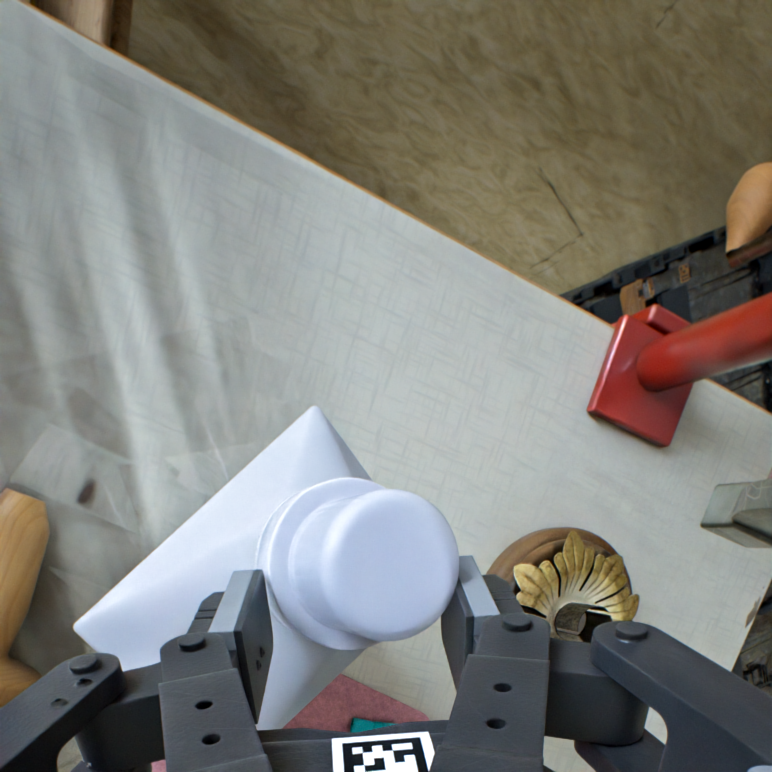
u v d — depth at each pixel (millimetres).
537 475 370
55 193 274
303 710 369
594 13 976
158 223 287
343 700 374
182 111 278
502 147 995
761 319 282
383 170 960
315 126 921
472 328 336
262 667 144
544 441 365
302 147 924
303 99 908
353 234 309
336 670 205
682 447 390
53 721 97
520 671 90
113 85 269
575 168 1032
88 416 301
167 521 323
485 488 363
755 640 1233
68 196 276
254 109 896
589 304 966
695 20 1017
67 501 309
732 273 1010
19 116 264
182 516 325
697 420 387
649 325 356
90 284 287
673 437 386
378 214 309
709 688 92
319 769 84
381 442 341
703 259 993
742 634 443
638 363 356
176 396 309
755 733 83
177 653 113
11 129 264
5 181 269
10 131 264
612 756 112
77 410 299
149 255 289
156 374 304
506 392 351
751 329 287
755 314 285
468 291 331
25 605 288
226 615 128
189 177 285
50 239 278
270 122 906
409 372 334
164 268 292
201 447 318
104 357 296
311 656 189
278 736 93
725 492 276
